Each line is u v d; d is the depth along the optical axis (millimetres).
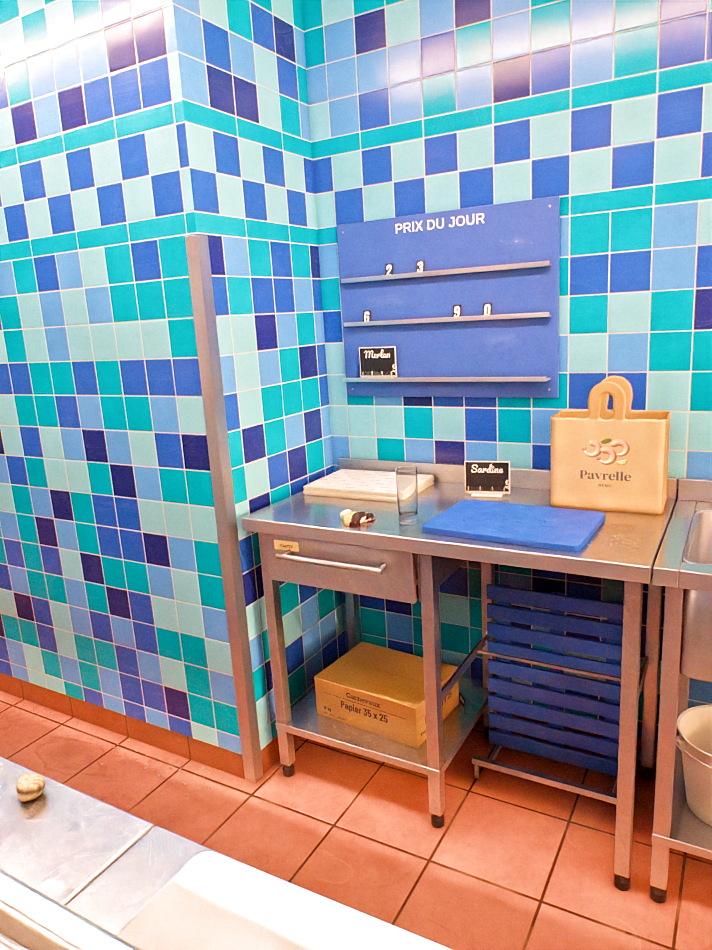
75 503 2280
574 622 1940
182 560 2086
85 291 2030
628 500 1789
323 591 2443
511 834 1881
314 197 2241
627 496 1789
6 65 1981
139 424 2044
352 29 2054
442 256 2061
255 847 1888
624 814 1625
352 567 1767
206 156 1793
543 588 2160
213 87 1800
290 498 2135
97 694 2467
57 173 1978
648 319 1837
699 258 1746
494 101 1903
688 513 1760
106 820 750
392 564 1763
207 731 2211
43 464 2317
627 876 1659
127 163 1841
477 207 1977
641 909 1623
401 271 2137
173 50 1687
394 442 2305
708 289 1752
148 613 2222
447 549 1651
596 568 1482
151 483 2076
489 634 2083
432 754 1866
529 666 2053
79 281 2033
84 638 2428
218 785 2152
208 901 613
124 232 1902
